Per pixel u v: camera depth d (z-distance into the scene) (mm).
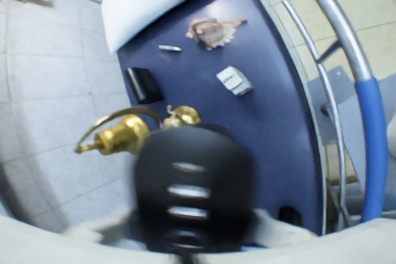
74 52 506
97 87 587
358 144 281
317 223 365
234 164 57
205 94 444
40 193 320
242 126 415
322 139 960
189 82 456
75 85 503
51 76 422
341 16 106
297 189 380
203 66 425
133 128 280
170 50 442
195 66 435
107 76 639
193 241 60
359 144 279
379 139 116
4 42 278
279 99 356
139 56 522
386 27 564
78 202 409
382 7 532
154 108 542
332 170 967
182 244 61
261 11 314
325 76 251
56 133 416
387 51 609
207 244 59
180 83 471
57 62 443
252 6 318
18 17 304
